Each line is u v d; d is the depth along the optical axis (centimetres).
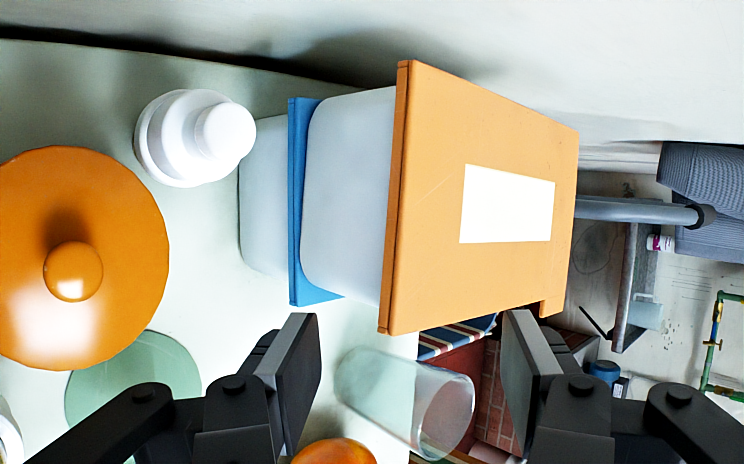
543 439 6.2
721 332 157.4
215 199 29.8
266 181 27.6
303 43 28.8
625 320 150.8
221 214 30.2
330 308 37.6
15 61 20.4
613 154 98.9
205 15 23.0
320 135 23.3
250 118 19.6
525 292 26.6
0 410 16.9
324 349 37.6
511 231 24.5
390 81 40.0
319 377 13.2
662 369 176.2
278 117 27.7
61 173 17.0
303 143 24.5
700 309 164.2
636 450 7.3
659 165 63.6
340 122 22.1
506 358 12.0
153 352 26.7
